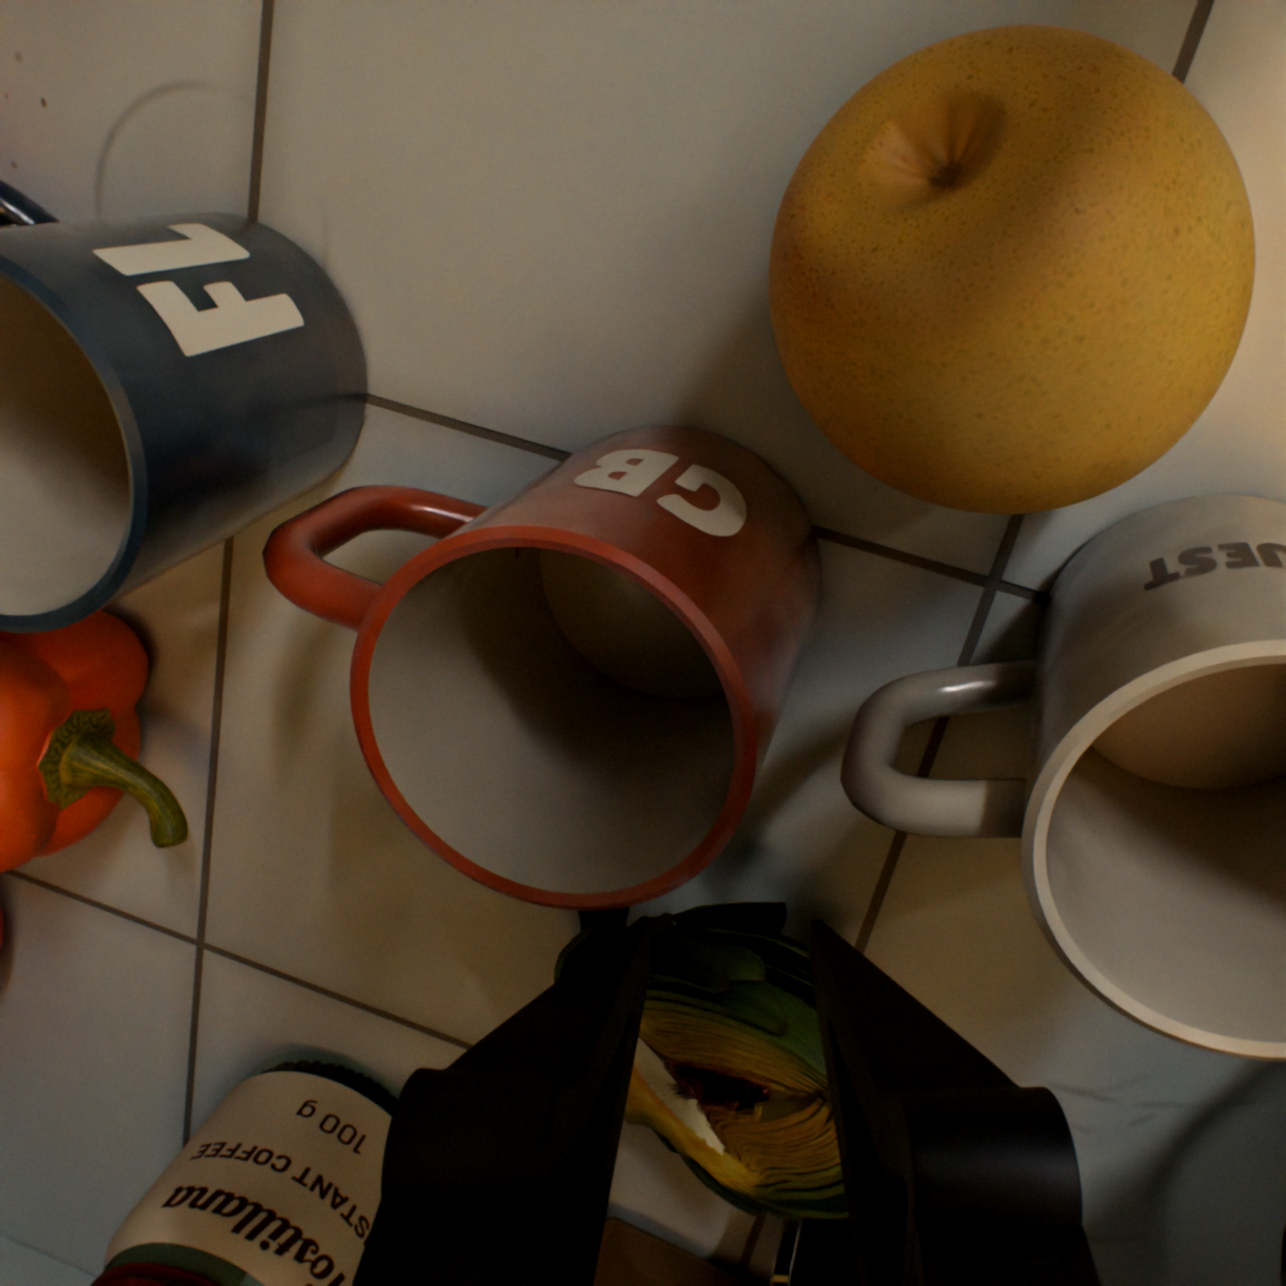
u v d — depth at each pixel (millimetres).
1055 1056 341
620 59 276
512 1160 150
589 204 289
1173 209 191
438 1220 148
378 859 380
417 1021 401
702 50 271
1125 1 246
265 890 398
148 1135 459
